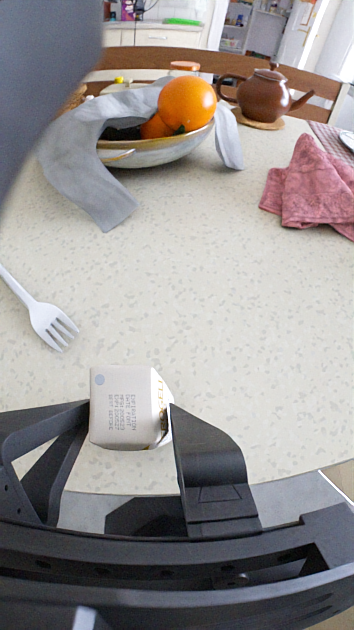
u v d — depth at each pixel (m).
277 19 2.136
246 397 0.217
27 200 0.260
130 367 0.111
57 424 0.074
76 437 0.087
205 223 0.318
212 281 0.274
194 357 0.225
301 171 0.362
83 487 0.134
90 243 0.256
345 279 0.330
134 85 0.431
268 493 0.290
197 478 0.059
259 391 0.224
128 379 0.108
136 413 0.101
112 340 0.210
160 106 0.254
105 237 0.266
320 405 0.230
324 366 0.254
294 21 1.531
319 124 0.654
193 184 0.356
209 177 0.375
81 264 0.239
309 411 0.224
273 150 0.481
